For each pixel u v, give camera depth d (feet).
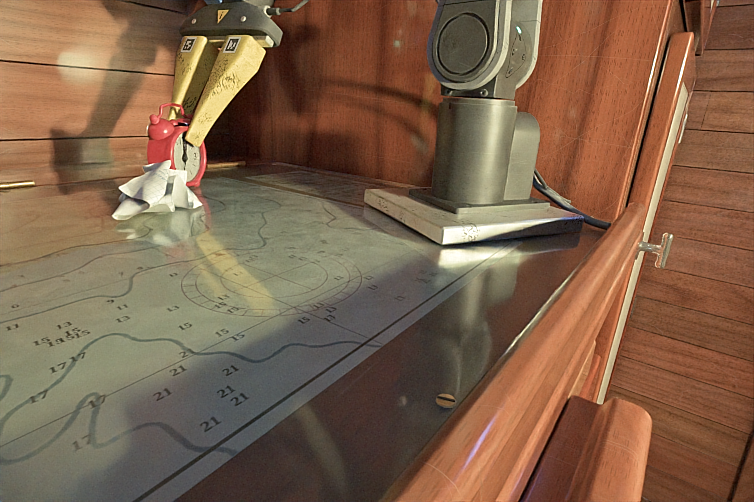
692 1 1.369
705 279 3.375
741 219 3.183
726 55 3.029
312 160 2.113
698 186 3.291
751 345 3.262
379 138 1.849
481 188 1.145
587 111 1.359
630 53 1.258
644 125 1.393
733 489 3.359
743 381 3.308
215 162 2.113
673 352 3.554
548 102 1.420
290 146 2.180
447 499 0.259
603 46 1.293
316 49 1.935
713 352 3.401
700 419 3.475
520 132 1.176
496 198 1.176
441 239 0.987
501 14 0.961
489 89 1.064
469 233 1.011
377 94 1.802
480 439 0.306
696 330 3.450
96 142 1.922
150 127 1.287
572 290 0.568
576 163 1.413
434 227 1.006
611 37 1.276
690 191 3.327
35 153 1.752
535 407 0.399
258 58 1.378
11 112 1.661
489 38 0.985
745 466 3.273
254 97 2.251
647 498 3.672
